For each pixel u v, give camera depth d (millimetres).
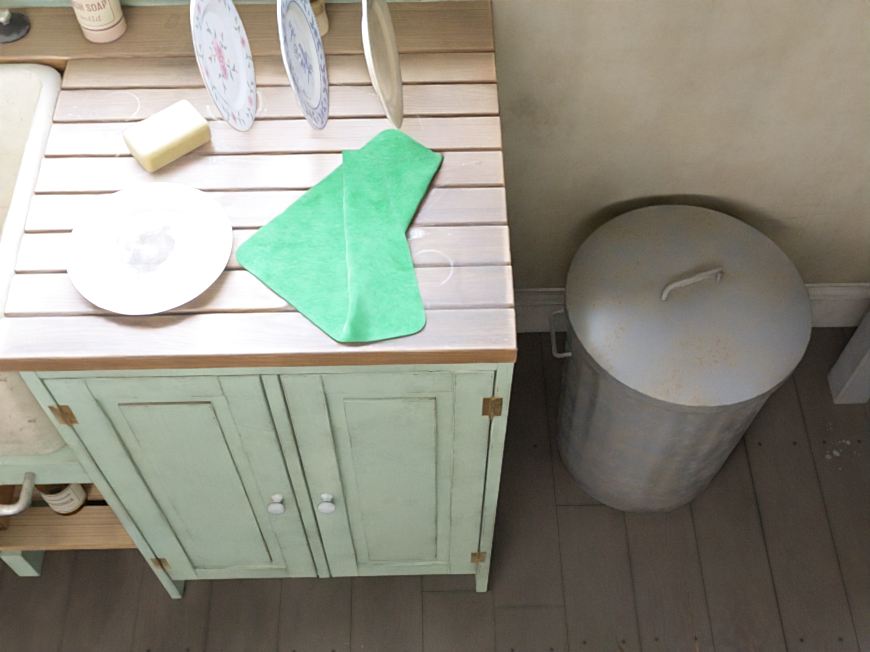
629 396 1653
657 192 1903
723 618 1926
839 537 2013
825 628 1916
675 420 1660
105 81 1418
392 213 1278
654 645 1899
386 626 1919
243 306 1212
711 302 1661
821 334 2271
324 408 1326
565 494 2063
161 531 1665
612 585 1961
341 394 1310
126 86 1413
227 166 1333
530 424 2150
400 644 1900
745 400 1596
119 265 1236
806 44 1610
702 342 1625
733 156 1825
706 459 1820
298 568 1824
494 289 1225
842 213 1967
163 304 1195
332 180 1315
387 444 1422
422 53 1453
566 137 1775
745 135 1780
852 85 1686
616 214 1955
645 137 1779
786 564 1983
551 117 1733
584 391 1783
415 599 1947
